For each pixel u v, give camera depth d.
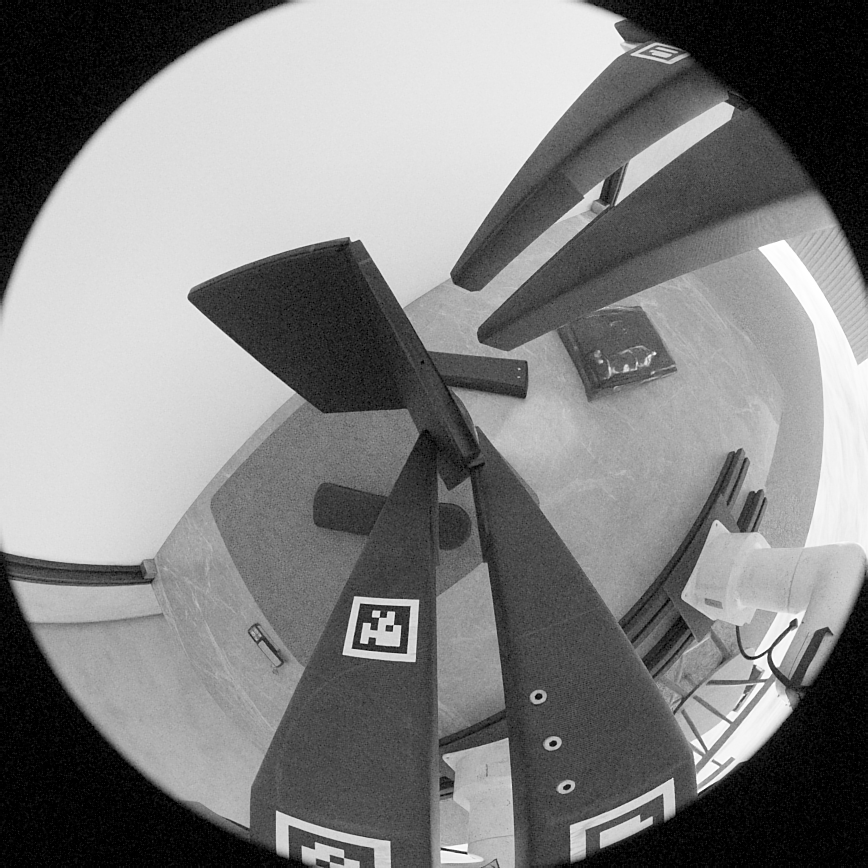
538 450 0.360
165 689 0.384
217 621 0.323
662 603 0.238
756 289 1.310
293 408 0.418
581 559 0.312
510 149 0.259
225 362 0.280
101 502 0.191
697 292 0.411
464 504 0.347
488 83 0.136
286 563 0.345
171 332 0.190
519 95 0.162
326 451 0.387
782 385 1.015
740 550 0.170
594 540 0.316
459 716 0.256
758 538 0.165
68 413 0.101
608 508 0.326
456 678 0.280
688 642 0.203
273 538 0.357
